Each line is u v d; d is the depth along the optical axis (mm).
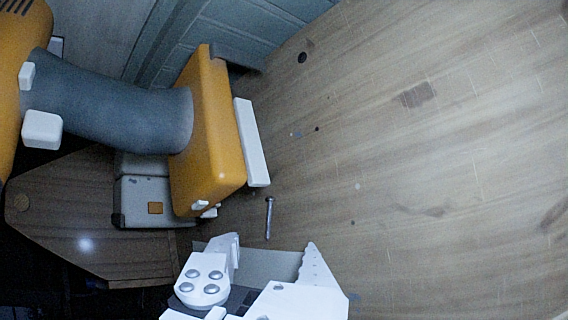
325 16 196
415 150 138
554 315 59
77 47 210
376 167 156
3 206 705
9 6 83
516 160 95
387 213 147
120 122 133
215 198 157
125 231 330
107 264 295
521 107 93
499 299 89
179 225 294
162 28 208
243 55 185
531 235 83
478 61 111
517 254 87
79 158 313
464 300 103
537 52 84
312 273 120
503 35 98
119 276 300
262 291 95
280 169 219
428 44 134
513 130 97
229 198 272
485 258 100
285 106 221
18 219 222
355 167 167
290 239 203
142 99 146
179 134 159
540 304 70
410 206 137
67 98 113
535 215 83
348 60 177
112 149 354
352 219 165
